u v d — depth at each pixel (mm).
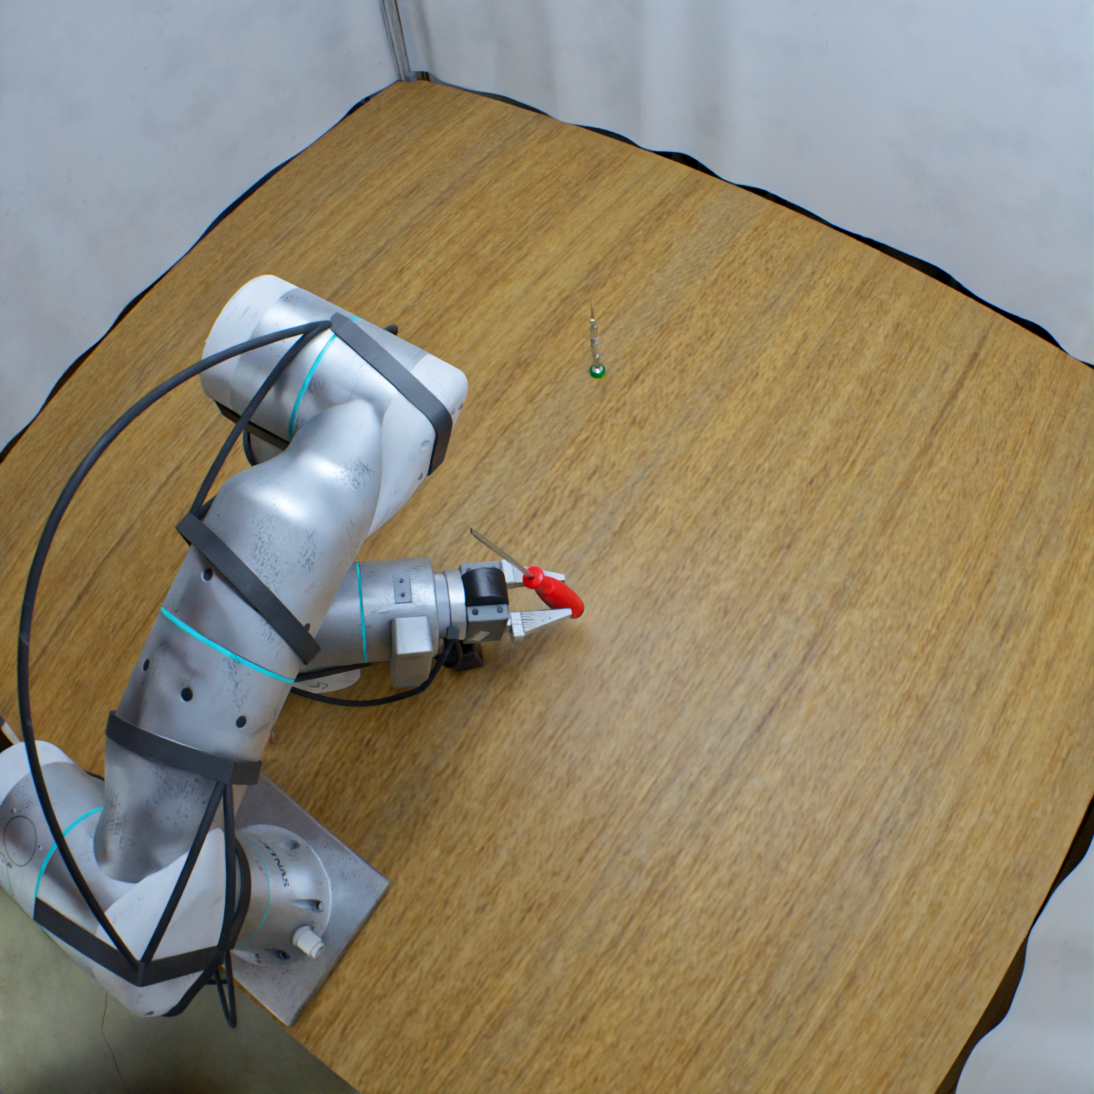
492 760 894
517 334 1119
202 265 1197
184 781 445
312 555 488
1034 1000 737
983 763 895
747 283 1160
